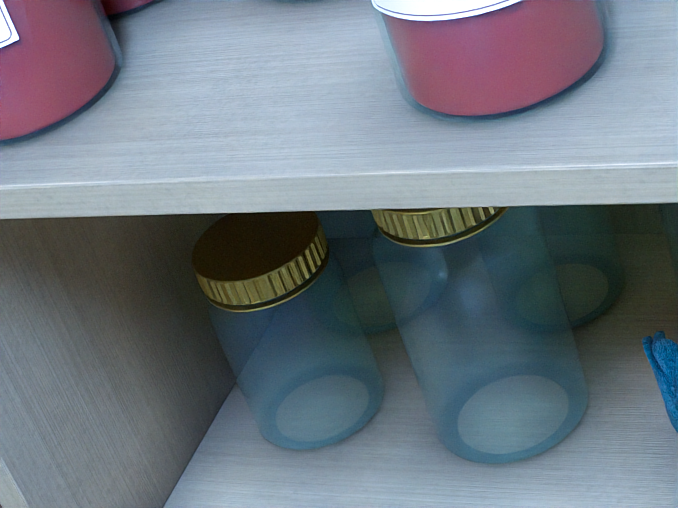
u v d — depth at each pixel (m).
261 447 1.061
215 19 0.847
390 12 0.681
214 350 1.100
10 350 0.916
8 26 0.767
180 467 1.063
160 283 1.046
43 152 0.791
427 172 0.684
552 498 0.952
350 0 0.820
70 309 0.965
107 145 0.778
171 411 1.055
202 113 0.775
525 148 0.676
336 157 0.711
